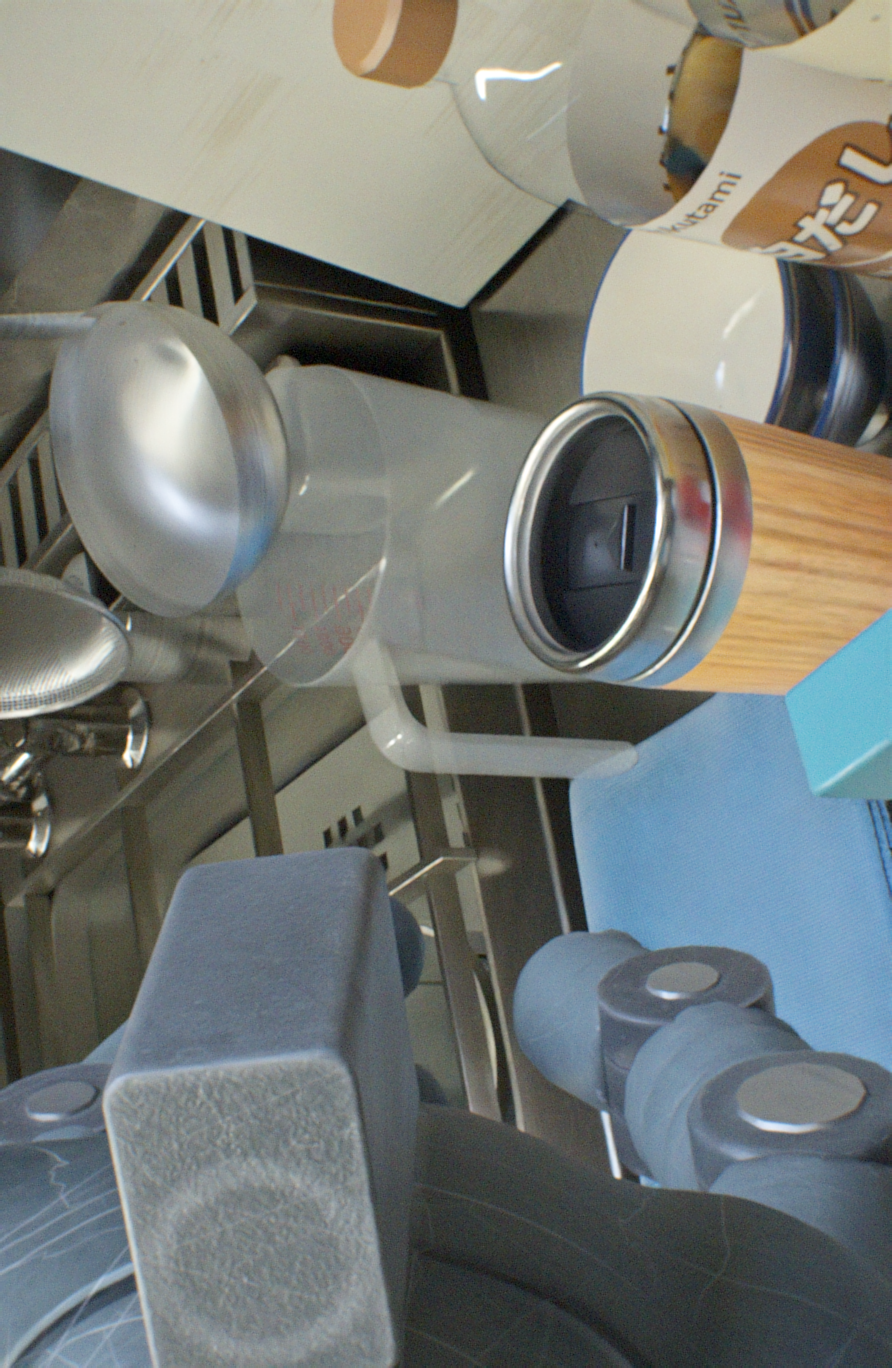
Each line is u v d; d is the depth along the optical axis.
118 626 0.730
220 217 0.974
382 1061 0.137
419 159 0.944
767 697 0.839
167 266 1.084
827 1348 0.154
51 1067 1.376
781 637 0.653
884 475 0.679
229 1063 0.124
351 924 0.140
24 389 1.197
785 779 0.830
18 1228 0.154
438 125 0.895
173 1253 0.127
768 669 0.663
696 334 0.821
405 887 1.030
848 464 0.671
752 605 0.640
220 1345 0.129
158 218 1.077
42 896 1.420
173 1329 0.129
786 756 0.830
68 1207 0.153
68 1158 0.159
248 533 0.651
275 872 0.149
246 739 1.180
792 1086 0.230
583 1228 0.151
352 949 0.136
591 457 0.682
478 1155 0.153
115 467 0.717
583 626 0.677
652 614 0.627
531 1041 0.273
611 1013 0.255
